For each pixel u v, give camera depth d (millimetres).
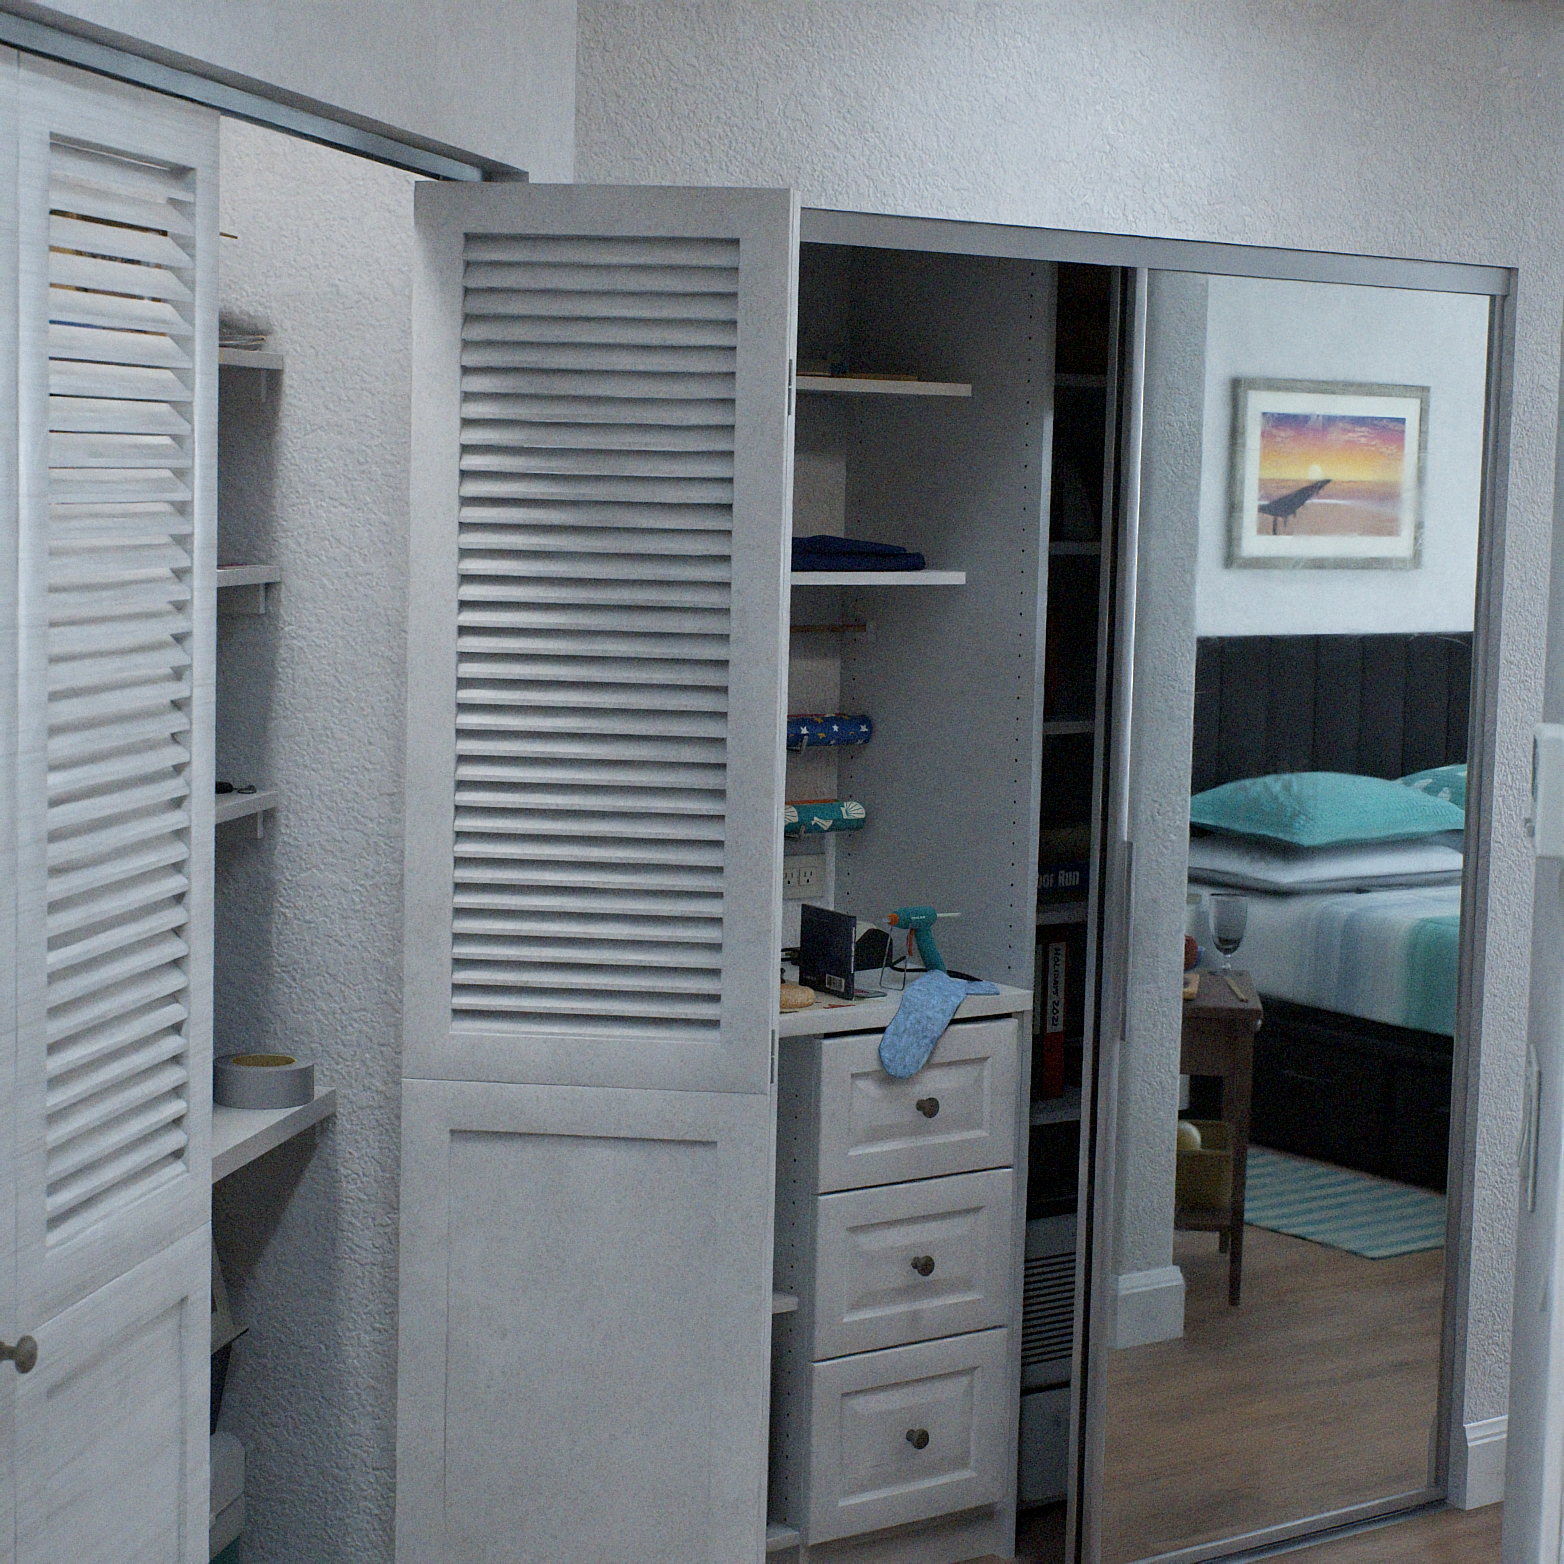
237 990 3994
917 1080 4728
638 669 3678
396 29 3275
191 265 2887
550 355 3650
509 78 3685
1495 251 5014
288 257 3892
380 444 3891
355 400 3892
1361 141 4812
